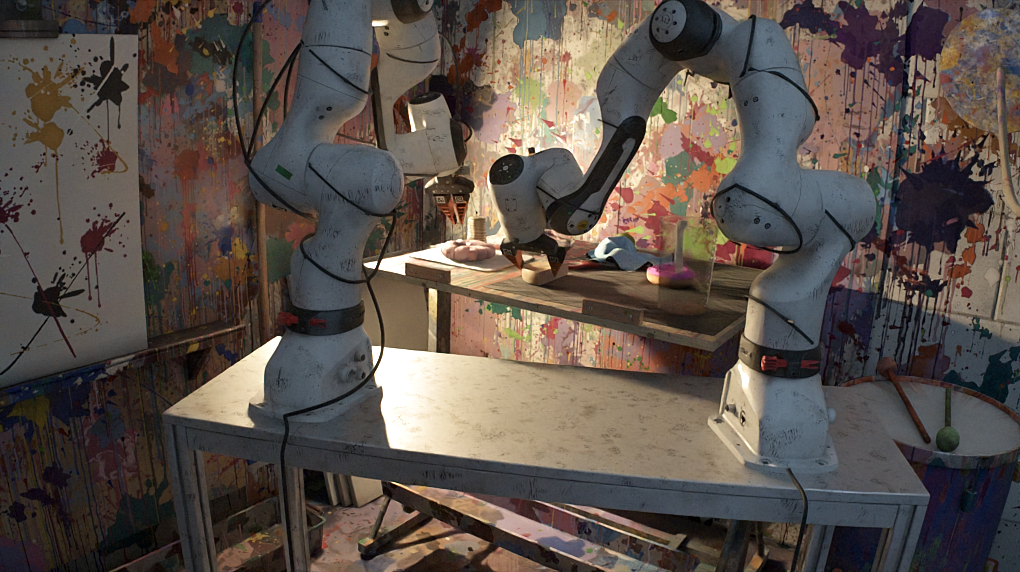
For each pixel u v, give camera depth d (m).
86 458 1.578
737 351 1.946
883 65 1.597
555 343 2.285
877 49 1.598
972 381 1.601
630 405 1.151
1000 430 1.292
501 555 1.939
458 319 2.496
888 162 1.634
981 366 1.583
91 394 1.572
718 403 1.165
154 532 1.812
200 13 1.640
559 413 1.115
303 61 1.063
